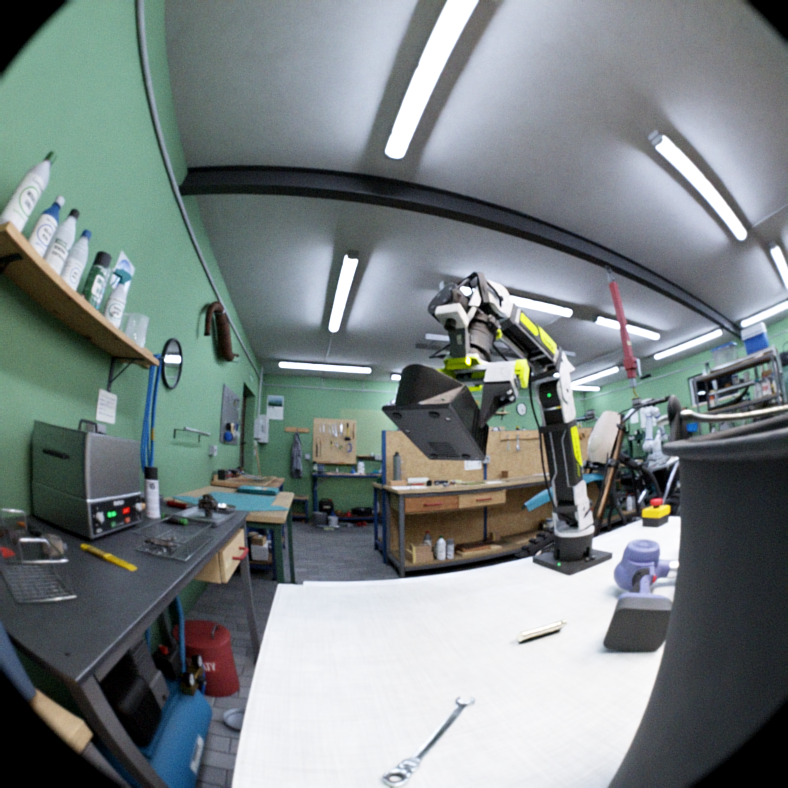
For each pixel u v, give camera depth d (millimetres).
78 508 439
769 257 1539
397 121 1194
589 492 4077
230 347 2590
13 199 201
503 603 455
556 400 629
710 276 2160
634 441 6048
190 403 1984
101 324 667
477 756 118
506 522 3613
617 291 2003
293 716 166
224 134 1148
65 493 433
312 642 326
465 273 2638
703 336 3640
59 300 484
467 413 380
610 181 1450
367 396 6236
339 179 1564
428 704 205
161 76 640
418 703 207
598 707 142
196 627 887
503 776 86
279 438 5573
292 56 812
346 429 5954
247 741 111
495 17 646
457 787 81
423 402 360
